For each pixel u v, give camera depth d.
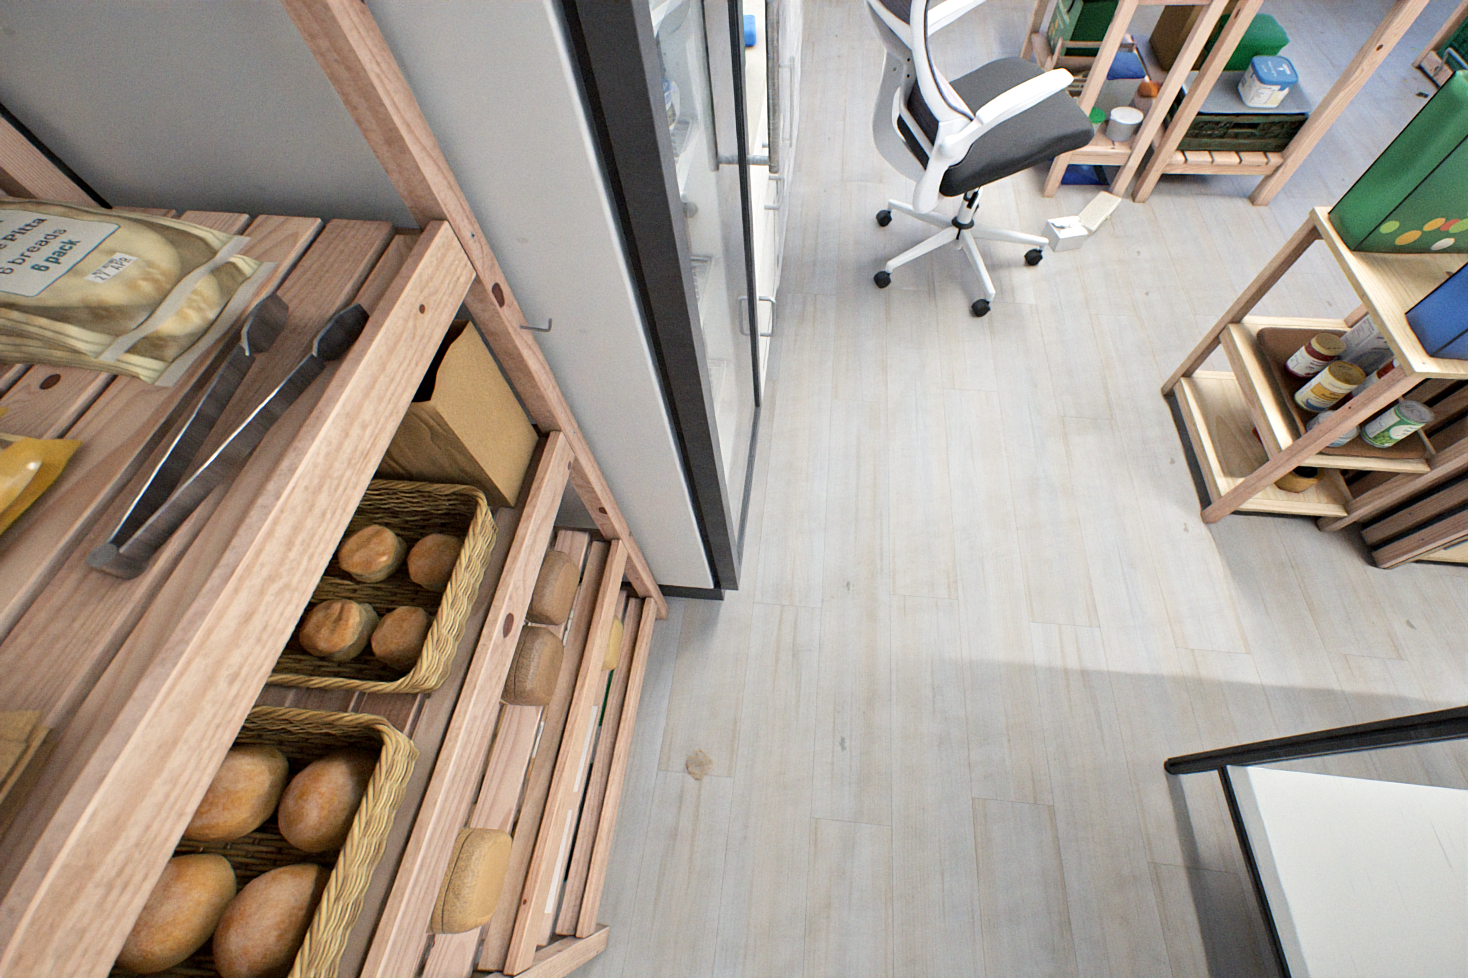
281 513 0.402
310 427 0.433
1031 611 1.595
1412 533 1.565
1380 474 1.637
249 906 0.535
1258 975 1.208
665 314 0.716
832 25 3.365
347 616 0.676
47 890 0.295
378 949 0.550
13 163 0.564
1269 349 1.617
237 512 0.419
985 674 1.513
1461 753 1.407
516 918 0.867
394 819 0.618
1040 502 1.764
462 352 0.662
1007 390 1.984
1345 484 1.663
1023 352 2.069
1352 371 1.434
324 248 0.566
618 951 1.242
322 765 0.596
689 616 1.607
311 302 0.528
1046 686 1.495
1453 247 1.295
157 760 0.339
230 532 0.411
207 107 0.549
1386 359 1.484
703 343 0.817
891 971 1.216
